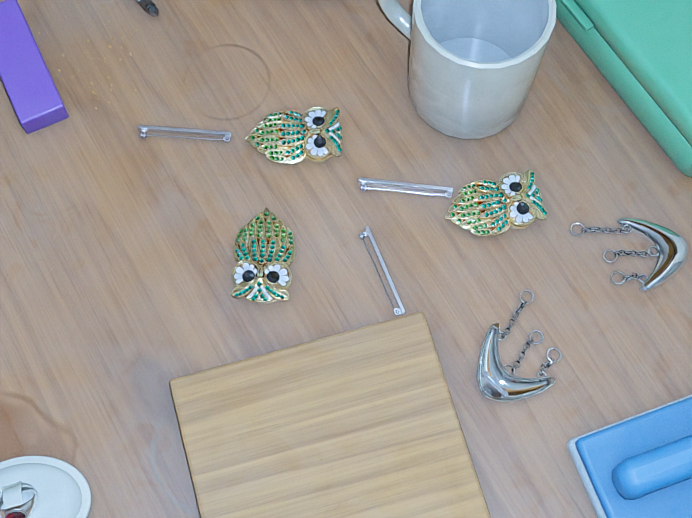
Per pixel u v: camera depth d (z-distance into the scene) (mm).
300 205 671
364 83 702
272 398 614
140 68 705
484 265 658
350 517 591
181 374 633
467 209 663
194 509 606
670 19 662
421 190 675
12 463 611
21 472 602
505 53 704
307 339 641
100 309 647
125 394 629
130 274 655
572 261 659
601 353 639
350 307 648
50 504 595
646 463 575
